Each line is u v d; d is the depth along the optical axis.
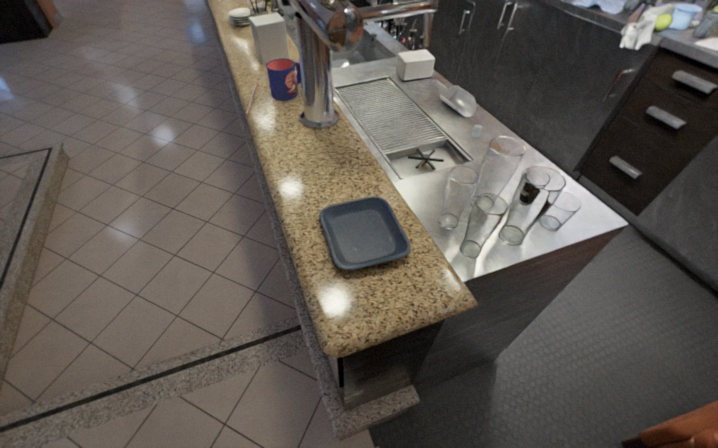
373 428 1.298
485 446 1.250
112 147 2.838
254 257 2.031
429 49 3.191
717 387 1.360
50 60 4.094
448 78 3.133
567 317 1.575
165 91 3.477
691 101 1.495
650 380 1.384
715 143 1.438
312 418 1.327
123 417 1.349
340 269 0.654
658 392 1.354
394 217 0.711
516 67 2.308
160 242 2.130
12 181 2.357
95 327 1.758
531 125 2.290
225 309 1.806
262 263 2.000
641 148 1.733
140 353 1.660
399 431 1.289
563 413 1.314
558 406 1.330
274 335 1.557
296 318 1.611
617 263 1.766
